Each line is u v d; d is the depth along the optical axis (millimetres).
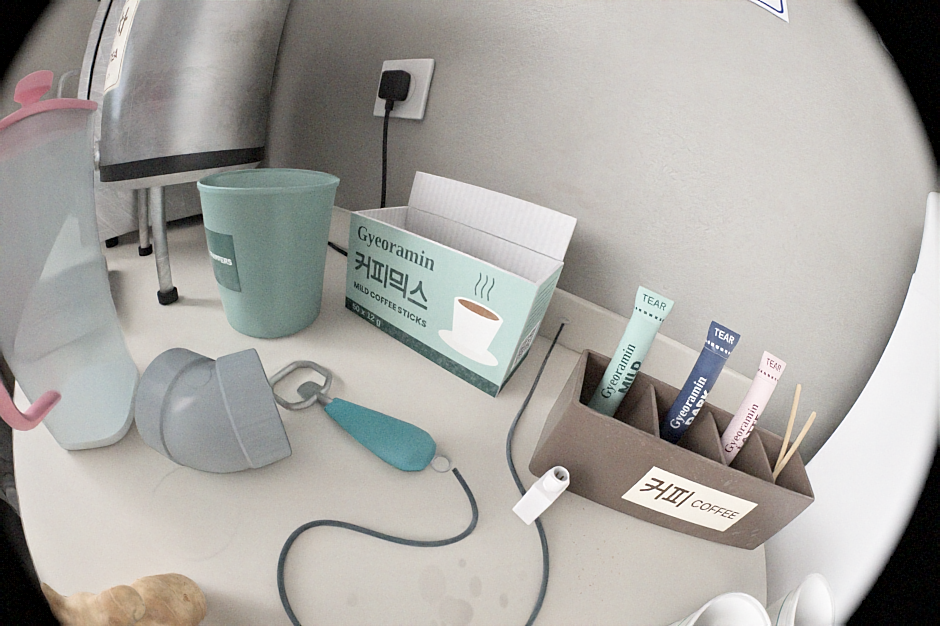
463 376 266
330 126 435
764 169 181
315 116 444
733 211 218
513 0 239
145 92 136
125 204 301
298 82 437
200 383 116
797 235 178
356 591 103
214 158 230
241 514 118
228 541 101
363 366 255
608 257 308
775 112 147
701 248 250
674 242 264
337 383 230
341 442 184
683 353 278
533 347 339
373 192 437
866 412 85
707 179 223
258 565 97
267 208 189
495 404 248
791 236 183
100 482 78
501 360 238
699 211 239
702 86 187
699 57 173
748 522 111
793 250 185
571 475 172
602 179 283
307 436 180
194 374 118
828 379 176
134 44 97
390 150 397
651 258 283
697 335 278
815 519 96
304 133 470
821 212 149
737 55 145
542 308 265
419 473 178
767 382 137
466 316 243
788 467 125
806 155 141
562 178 304
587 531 152
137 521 78
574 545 143
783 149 158
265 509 127
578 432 159
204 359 136
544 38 247
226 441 112
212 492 121
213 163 232
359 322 312
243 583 85
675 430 171
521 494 174
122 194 289
